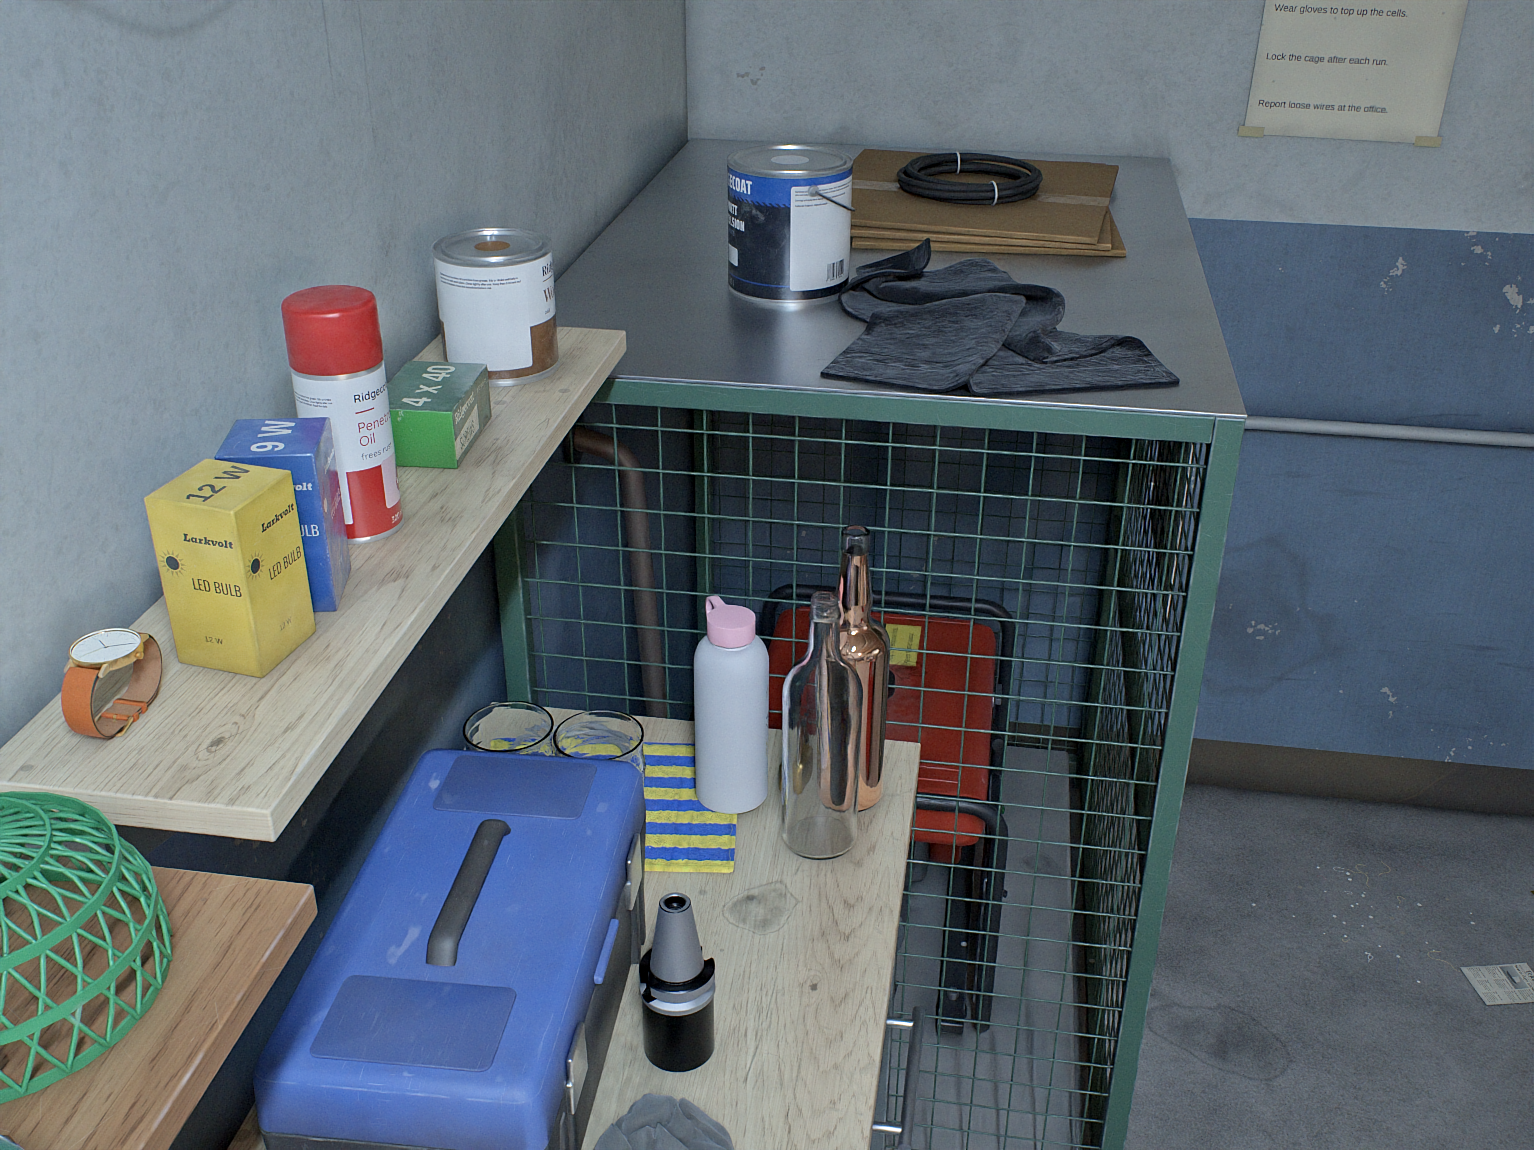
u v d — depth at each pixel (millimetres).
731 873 1493
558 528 2025
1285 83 2425
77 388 941
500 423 1304
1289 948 2649
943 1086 2240
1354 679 2906
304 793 866
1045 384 1569
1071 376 1590
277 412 1206
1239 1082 2380
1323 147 2464
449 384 1248
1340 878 2816
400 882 1204
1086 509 2830
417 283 1471
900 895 1467
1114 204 2221
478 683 1750
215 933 741
